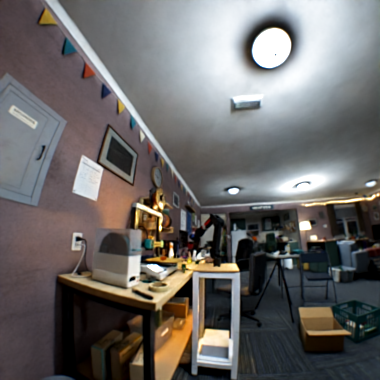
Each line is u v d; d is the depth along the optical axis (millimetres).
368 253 2015
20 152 516
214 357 802
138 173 1641
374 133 1399
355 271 2059
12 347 336
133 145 1555
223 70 1073
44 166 644
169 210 2546
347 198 4442
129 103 1404
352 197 4377
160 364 695
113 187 1223
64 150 768
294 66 932
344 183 3245
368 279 1845
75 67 768
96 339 796
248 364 814
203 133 1907
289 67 951
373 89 866
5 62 367
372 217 3823
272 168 2756
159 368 660
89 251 914
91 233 953
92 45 808
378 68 672
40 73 550
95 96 989
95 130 1018
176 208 2935
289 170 2788
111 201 1189
